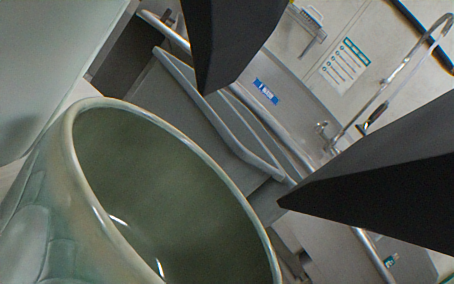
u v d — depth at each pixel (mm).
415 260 1115
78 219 91
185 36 1341
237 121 905
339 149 1341
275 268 122
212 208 165
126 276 83
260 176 751
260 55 1490
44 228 100
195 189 170
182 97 829
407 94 981
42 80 142
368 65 1100
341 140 1319
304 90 1392
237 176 741
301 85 1400
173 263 188
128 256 82
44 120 168
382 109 869
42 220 101
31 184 110
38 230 103
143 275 81
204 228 170
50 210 99
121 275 84
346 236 1048
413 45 858
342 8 1086
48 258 100
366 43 1065
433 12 687
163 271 192
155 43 1860
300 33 1318
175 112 851
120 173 185
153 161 175
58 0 113
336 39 1183
